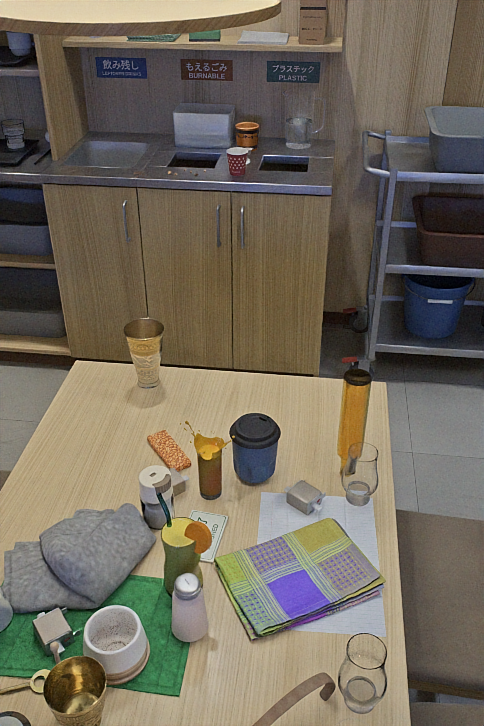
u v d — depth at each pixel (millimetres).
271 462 1334
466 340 2820
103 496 1338
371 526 1272
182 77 2720
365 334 3183
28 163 2553
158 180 2411
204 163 2902
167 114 2810
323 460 1420
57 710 956
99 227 2541
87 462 1417
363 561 1177
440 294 2690
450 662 1356
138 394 1607
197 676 1033
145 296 2677
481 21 2504
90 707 903
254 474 1329
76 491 1350
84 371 1684
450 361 3000
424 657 1365
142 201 2463
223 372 1678
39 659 1051
